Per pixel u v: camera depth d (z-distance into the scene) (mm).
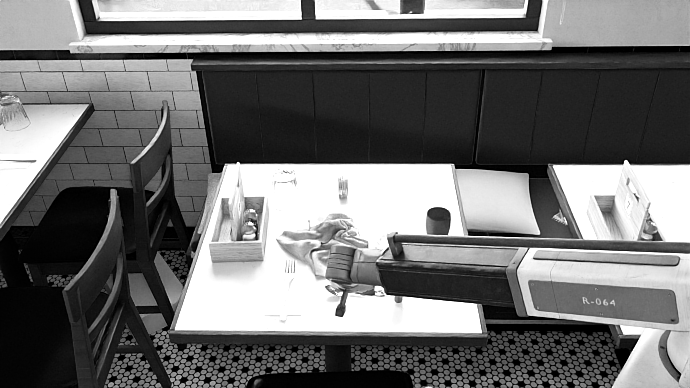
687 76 2251
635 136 2387
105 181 2653
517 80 2280
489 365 2303
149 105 2448
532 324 2408
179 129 2506
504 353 2346
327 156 2476
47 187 2679
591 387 2218
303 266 1625
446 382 2247
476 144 2464
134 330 2072
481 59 2239
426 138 2419
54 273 2188
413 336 1432
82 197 2396
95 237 2205
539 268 948
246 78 2308
